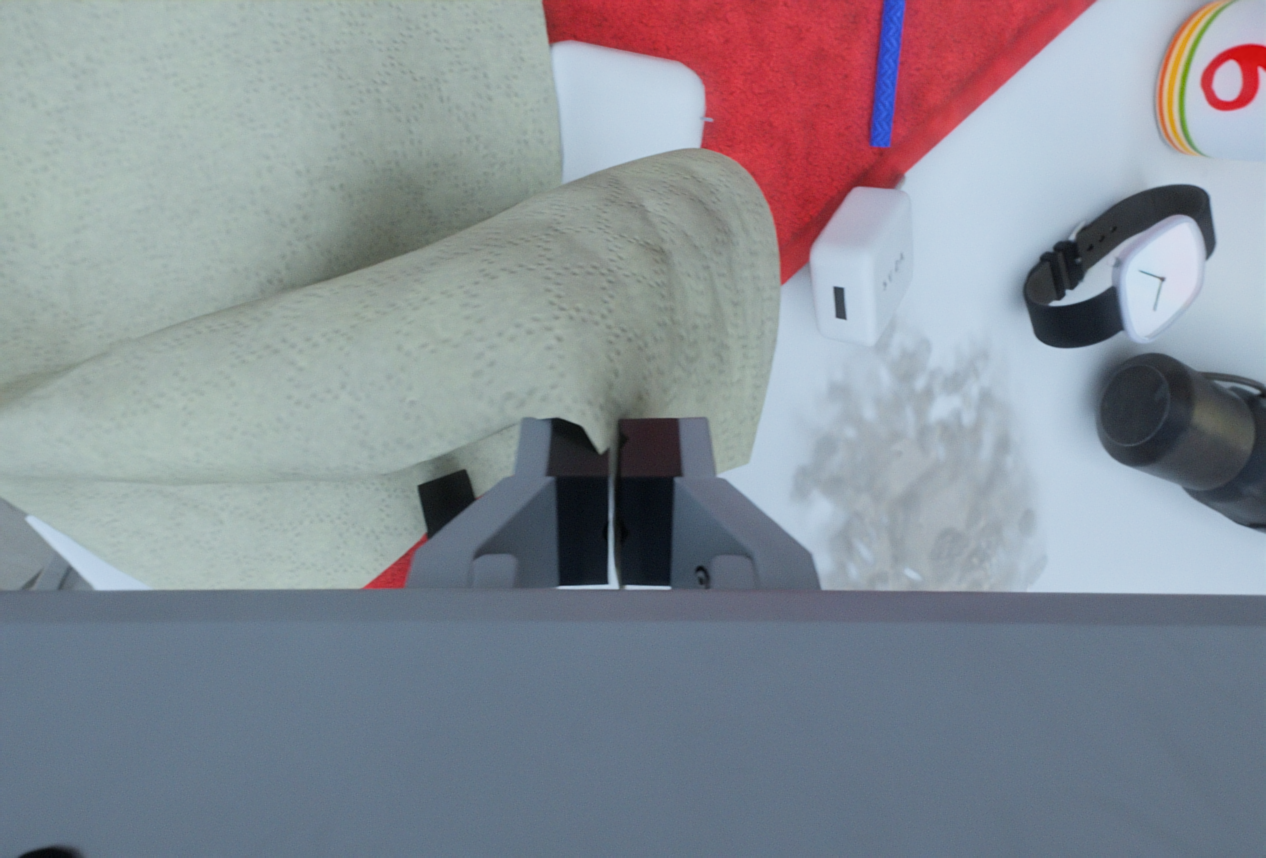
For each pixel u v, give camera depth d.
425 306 0.161
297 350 0.171
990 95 0.349
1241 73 0.342
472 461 0.317
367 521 0.310
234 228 0.244
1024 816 0.075
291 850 0.072
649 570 0.135
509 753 0.079
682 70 0.285
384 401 0.159
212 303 0.248
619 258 0.167
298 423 0.168
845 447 0.375
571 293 0.154
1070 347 0.358
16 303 0.251
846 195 0.340
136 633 0.089
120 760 0.078
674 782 0.077
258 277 0.247
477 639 0.089
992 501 0.412
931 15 0.331
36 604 0.093
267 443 0.172
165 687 0.084
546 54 0.269
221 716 0.082
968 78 0.344
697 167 0.218
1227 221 0.414
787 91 0.320
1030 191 0.373
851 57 0.325
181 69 0.248
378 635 0.089
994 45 0.344
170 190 0.249
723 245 0.198
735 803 0.075
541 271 0.160
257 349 0.177
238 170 0.244
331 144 0.245
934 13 0.332
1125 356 0.416
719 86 0.311
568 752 0.079
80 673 0.085
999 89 0.355
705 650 0.088
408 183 0.262
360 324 0.166
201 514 0.291
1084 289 0.397
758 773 0.078
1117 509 0.442
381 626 0.090
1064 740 0.081
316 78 0.245
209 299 0.248
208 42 0.247
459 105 0.263
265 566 0.302
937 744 0.080
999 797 0.076
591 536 0.132
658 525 0.131
